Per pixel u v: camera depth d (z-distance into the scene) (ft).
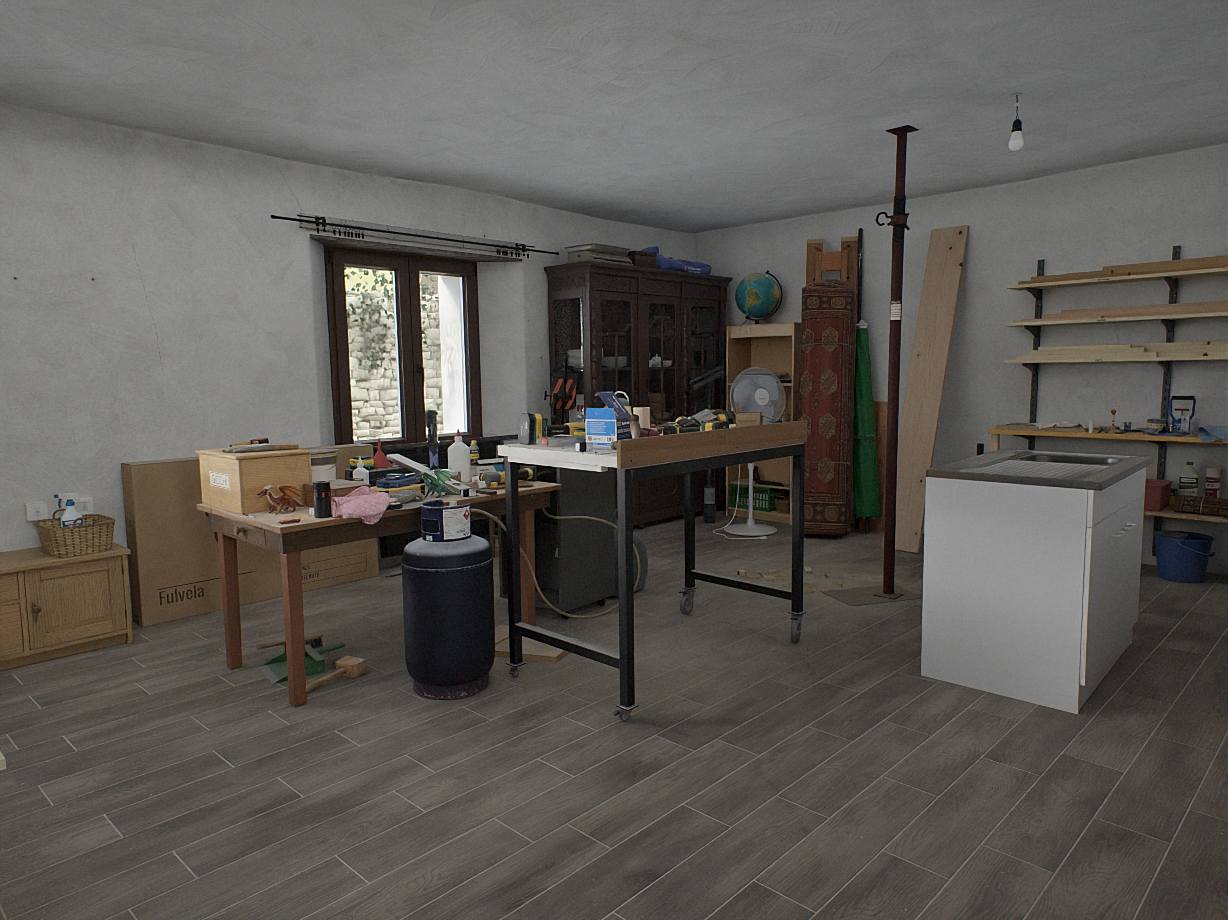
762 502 21.937
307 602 14.782
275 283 15.264
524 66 10.764
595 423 10.405
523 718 9.762
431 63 10.575
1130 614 11.666
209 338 14.499
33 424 12.773
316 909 6.430
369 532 10.642
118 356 13.524
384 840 7.320
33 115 12.557
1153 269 16.048
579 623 13.324
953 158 15.942
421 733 9.413
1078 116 13.606
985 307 18.601
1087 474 10.124
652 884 6.646
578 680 10.911
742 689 10.549
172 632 13.241
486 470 13.444
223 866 7.018
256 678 11.194
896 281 14.024
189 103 12.163
